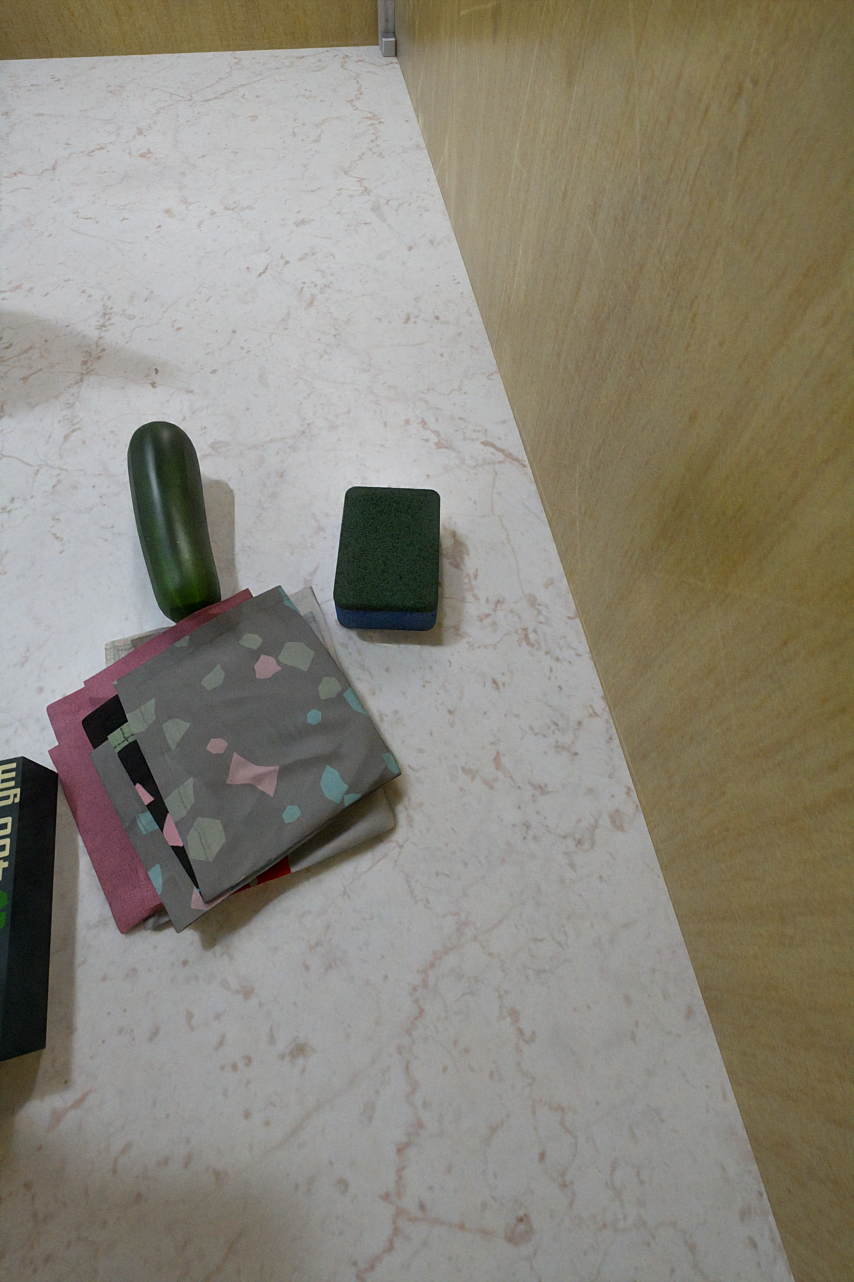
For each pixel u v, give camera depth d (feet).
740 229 0.640
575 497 1.197
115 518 1.364
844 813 0.600
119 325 1.685
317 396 1.565
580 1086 0.885
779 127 0.571
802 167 0.550
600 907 1.000
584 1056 0.903
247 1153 0.842
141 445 1.233
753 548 0.685
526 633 1.244
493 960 0.960
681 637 0.866
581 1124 0.864
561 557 1.323
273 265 1.833
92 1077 0.879
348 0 2.468
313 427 1.512
